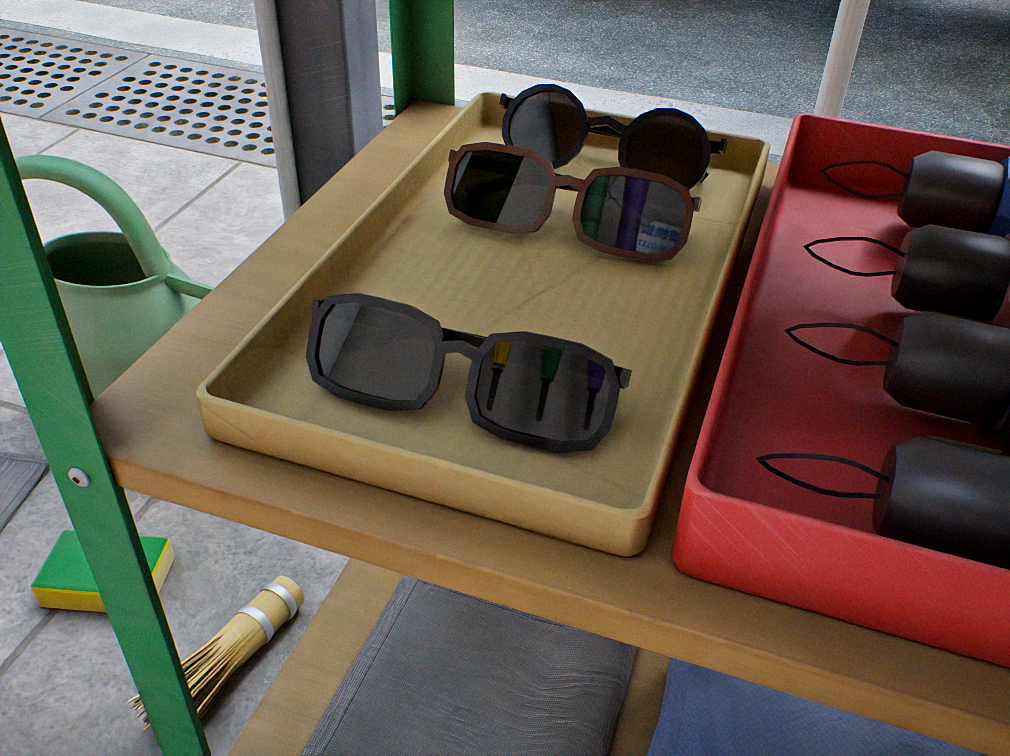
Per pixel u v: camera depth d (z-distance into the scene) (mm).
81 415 375
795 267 510
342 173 585
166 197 1393
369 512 373
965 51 1931
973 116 1689
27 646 809
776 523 320
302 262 508
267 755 632
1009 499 320
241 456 395
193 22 1936
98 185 833
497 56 1842
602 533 352
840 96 988
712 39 1944
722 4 2110
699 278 499
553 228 534
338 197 562
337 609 723
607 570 354
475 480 358
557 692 659
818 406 423
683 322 469
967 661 328
